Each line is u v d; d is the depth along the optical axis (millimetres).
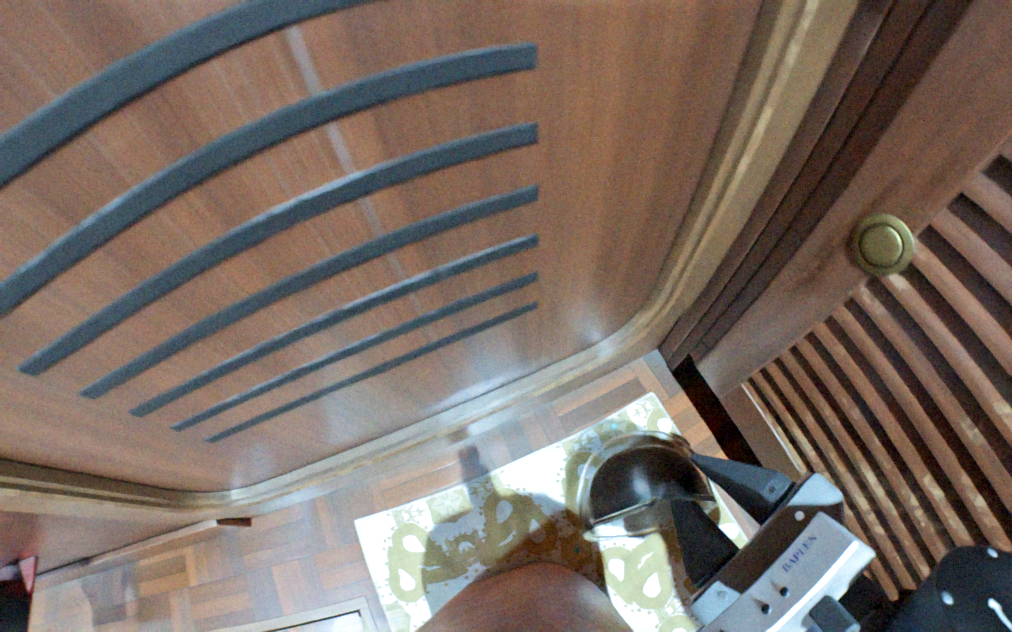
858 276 144
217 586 266
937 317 106
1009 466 76
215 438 166
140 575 252
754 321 241
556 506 343
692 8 87
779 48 101
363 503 344
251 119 66
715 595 148
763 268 231
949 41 57
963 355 95
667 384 418
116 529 186
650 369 430
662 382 419
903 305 122
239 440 183
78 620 194
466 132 103
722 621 105
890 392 145
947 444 108
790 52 99
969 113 63
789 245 199
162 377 110
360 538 320
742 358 268
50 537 137
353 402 213
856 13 88
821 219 155
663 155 151
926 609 51
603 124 122
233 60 52
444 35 73
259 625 248
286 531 318
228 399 147
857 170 122
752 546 150
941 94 69
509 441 386
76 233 52
